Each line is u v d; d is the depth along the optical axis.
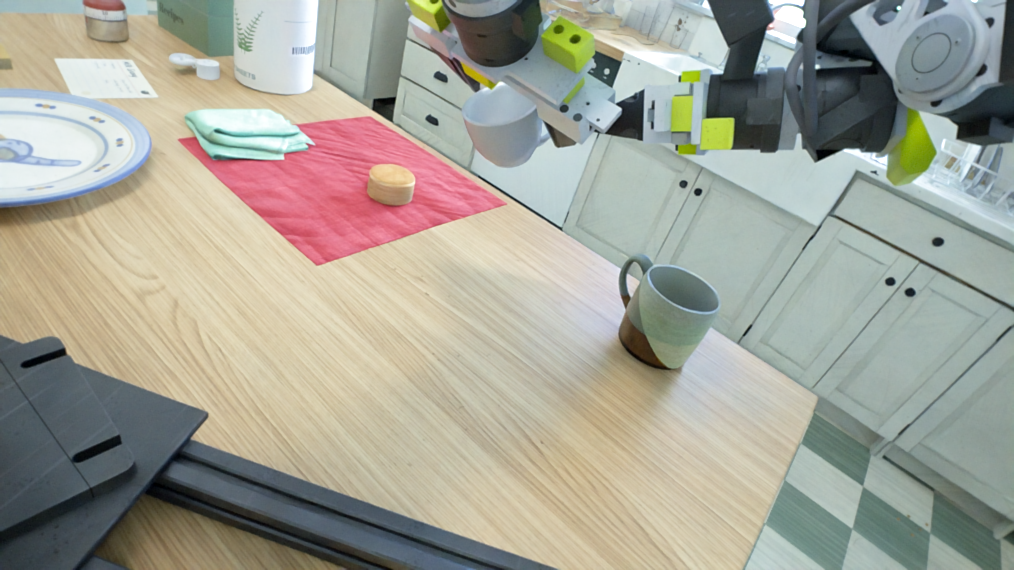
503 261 0.662
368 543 0.320
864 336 1.846
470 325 0.550
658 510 0.430
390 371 0.473
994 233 1.510
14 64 0.736
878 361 1.845
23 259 0.461
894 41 0.311
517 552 0.372
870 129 0.360
